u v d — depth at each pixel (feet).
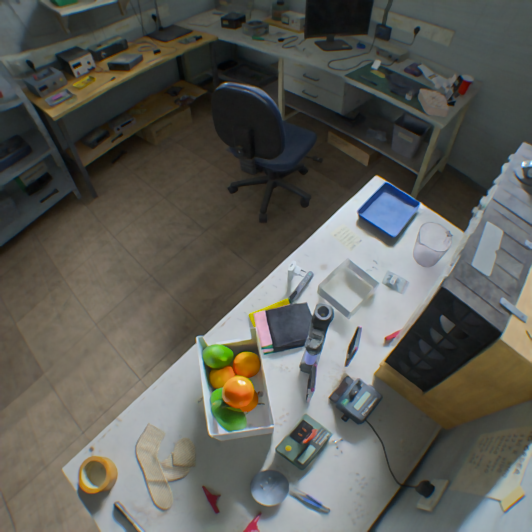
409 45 6.860
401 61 6.796
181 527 2.605
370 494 2.751
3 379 5.657
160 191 8.128
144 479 2.825
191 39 7.336
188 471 2.881
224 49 10.356
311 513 2.681
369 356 3.487
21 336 6.143
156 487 2.777
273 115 5.106
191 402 3.254
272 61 10.124
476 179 8.015
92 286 6.776
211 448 3.018
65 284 6.802
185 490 2.789
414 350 2.662
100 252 7.224
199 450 3.004
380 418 3.144
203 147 8.959
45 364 5.851
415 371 2.845
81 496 2.712
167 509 2.679
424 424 3.080
